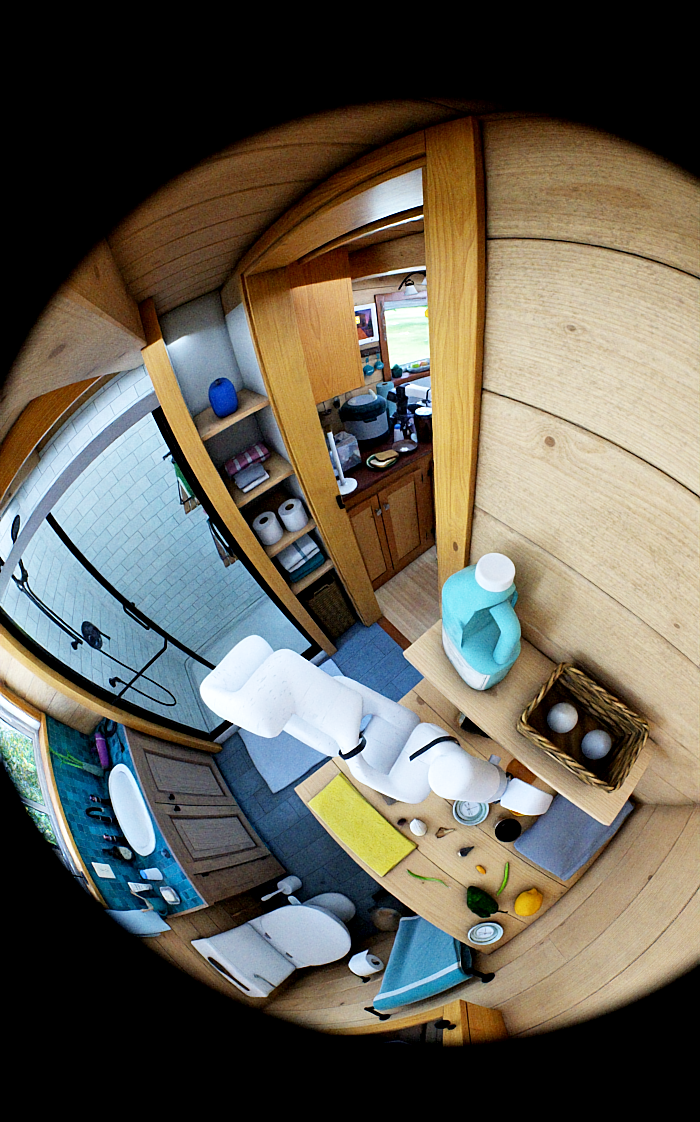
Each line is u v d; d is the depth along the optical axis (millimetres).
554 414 233
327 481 1075
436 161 66
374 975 291
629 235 69
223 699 326
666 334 112
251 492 915
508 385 244
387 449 1615
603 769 343
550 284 144
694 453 152
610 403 185
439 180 89
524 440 275
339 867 1012
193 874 399
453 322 217
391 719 489
